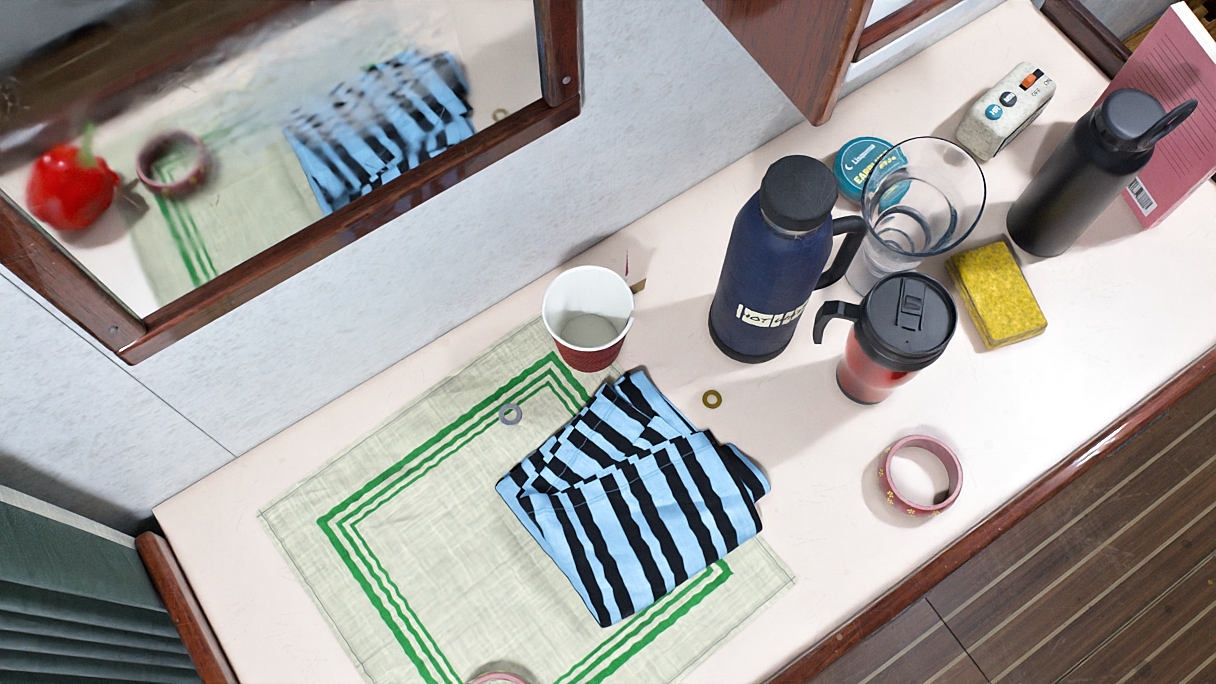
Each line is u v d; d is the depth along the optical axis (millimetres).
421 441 997
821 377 1026
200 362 810
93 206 584
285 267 738
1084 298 1061
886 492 962
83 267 621
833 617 935
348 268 827
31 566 704
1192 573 1817
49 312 652
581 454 982
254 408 930
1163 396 982
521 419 1006
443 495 977
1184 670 1753
